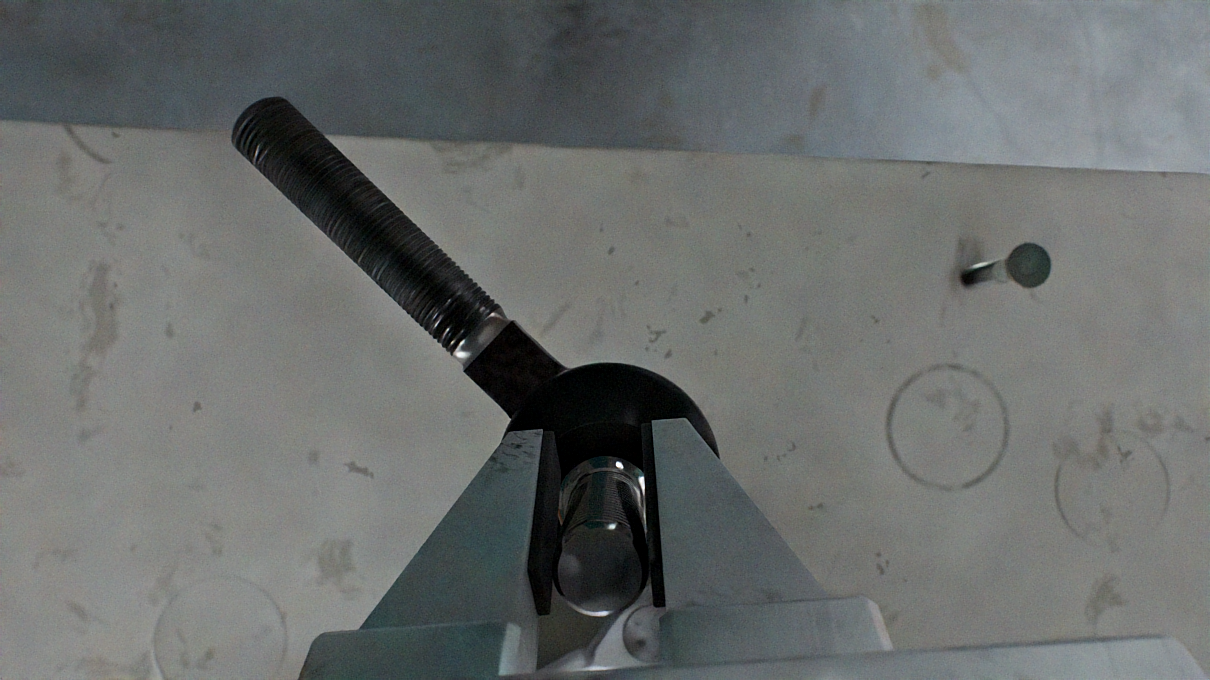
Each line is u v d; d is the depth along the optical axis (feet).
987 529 1.268
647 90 3.716
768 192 1.263
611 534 0.371
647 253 1.247
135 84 3.563
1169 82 3.888
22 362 1.180
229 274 1.204
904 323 1.270
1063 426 1.282
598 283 1.240
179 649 1.181
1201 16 3.910
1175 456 1.293
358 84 3.628
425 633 0.313
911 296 1.273
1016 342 1.282
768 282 1.258
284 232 1.211
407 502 1.210
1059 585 1.273
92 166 1.196
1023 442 1.277
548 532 0.392
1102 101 3.862
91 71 3.552
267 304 1.206
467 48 3.667
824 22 3.783
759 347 1.254
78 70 3.549
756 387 1.251
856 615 0.301
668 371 1.243
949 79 3.814
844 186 1.271
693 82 3.731
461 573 0.350
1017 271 1.111
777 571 0.333
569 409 0.542
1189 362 1.300
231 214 1.207
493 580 0.344
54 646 1.169
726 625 0.302
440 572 0.352
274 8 3.615
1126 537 1.283
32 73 3.535
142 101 3.562
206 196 1.205
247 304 1.204
